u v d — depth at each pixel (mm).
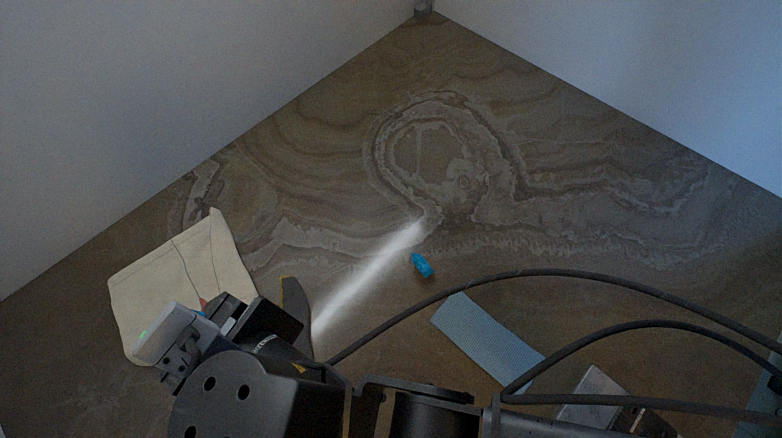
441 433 206
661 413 548
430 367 588
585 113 832
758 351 585
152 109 647
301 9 744
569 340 601
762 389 1241
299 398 170
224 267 658
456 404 208
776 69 595
